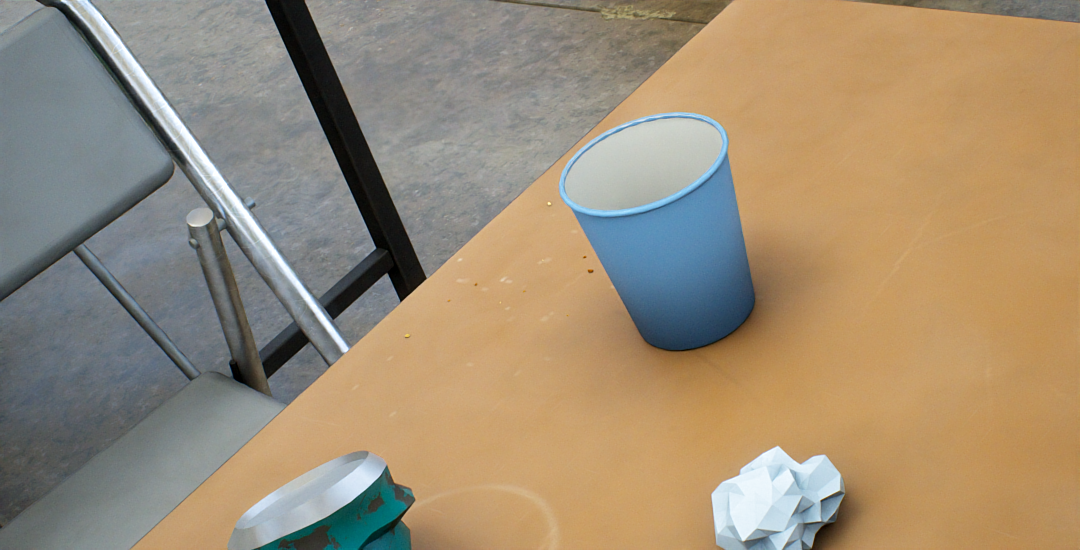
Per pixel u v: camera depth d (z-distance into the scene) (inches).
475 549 33.00
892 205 37.02
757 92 41.71
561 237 39.66
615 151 35.93
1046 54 39.43
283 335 80.25
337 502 30.48
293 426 37.40
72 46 54.82
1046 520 29.52
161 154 55.34
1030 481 30.26
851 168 38.40
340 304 81.60
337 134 80.16
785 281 36.19
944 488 30.71
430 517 34.02
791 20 43.66
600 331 36.75
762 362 34.55
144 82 55.85
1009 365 32.49
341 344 56.80
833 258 36.29
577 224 39.85
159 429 57.90
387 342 38.64
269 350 79.70
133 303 77.85
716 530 30.38
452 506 34.07
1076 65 38.80
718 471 32.66
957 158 37.57
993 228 35.51
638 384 35.14
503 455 34.74
